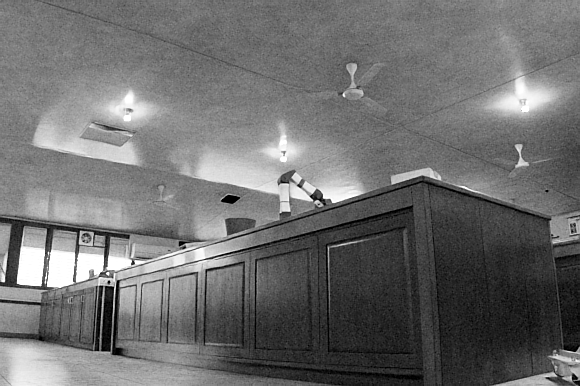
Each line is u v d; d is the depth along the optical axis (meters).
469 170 8.250
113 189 8.654
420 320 1.870
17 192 8.285
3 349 4.433
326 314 2.315
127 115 5.920
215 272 3.264
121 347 4.548
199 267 3.470
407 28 4.342
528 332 2.237
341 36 4.490
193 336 3.373
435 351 1.766
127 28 4.315
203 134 6.758
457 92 5.526
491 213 2.251
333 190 9.428
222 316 3.095
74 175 8.017
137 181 8.495
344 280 2.256
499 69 4.988
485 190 9.432
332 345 2.242
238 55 4.812
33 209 8.976
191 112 6.074
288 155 7.576
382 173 8.426
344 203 2.308
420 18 4.187
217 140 6.974
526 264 2.366
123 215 9.723
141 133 6.695
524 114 6.045
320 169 8.223
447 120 6.284
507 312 2.149
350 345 2.149
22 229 9.287
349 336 2.165
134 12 4.088
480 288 2.048
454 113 6.075
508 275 2.226
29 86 5.290
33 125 6.339
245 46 4.656
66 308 6.590
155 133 6.703
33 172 7.743
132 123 6.365
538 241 2.513
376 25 4.310
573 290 3.386
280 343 2.562
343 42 4.587
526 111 5.957
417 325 1.877
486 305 2.050
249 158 7.700
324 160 7.796
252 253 2.934
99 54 4.721
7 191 8.202
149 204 9.404
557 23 4.127
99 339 5.294
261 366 2.738
